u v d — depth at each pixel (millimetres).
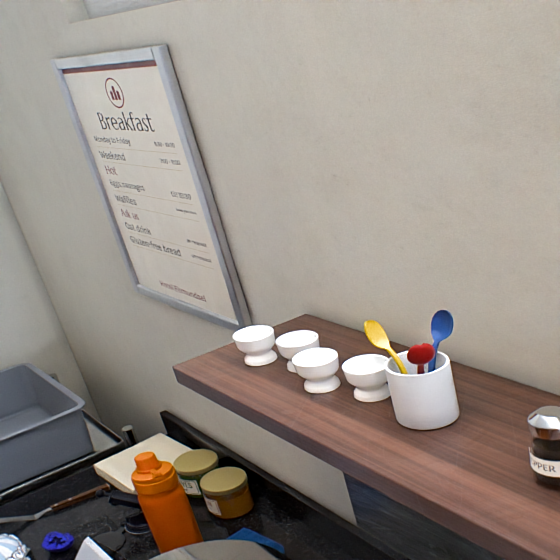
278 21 911
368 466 757
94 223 1675
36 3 1406
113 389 2131
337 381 919
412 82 791
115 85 1290
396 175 871
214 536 1471
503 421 792
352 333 1055
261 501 1550
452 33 726
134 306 1712
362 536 1305
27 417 2126
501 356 870
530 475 702
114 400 2172
